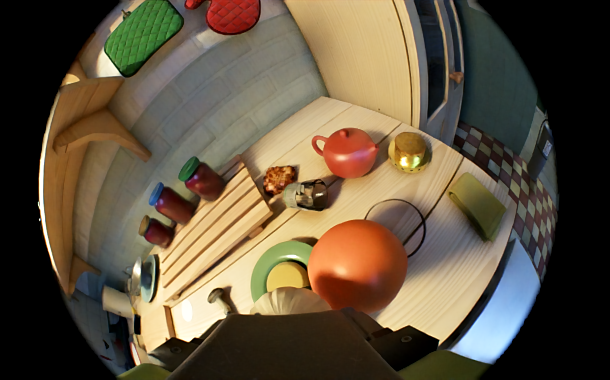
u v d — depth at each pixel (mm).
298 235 252
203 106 343
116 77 122
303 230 253
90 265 242
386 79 263
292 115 482
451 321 86
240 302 221
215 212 331
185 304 256
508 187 489
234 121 415
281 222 279
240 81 354
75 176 124
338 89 434
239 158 411
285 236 260
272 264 224
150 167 341
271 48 328
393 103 300
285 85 422
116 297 285
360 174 240
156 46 148
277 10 249
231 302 226
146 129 281
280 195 314
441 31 139
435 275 134
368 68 278
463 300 92
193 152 400
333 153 235
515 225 348
